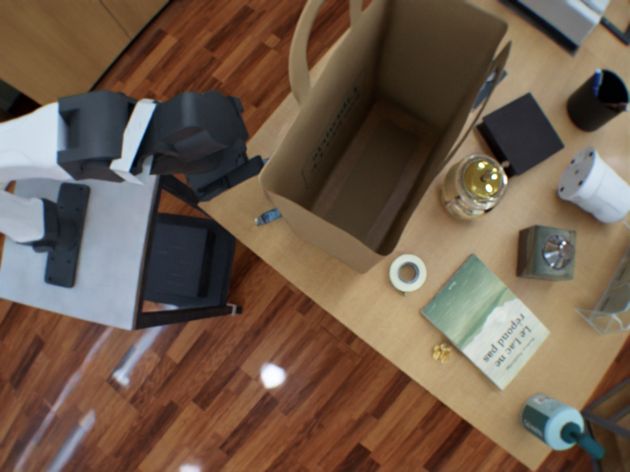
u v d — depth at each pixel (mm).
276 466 1542
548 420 532
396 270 656
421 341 660
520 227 664
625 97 577
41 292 776
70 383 1645
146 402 1609
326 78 399
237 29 1741
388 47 539
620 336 626
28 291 780
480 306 638
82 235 780
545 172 669
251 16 1743
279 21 1728
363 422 1533
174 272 1322
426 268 671
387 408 1531
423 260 673
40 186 801
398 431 1518
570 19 621
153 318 847
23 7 1108
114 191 782
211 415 1583
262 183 387
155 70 1755
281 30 1722
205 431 1578
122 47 1664
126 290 760
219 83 1719
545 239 588
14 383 1669
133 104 411
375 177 693
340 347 1570
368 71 536
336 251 566
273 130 716
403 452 1507
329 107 468
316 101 407
